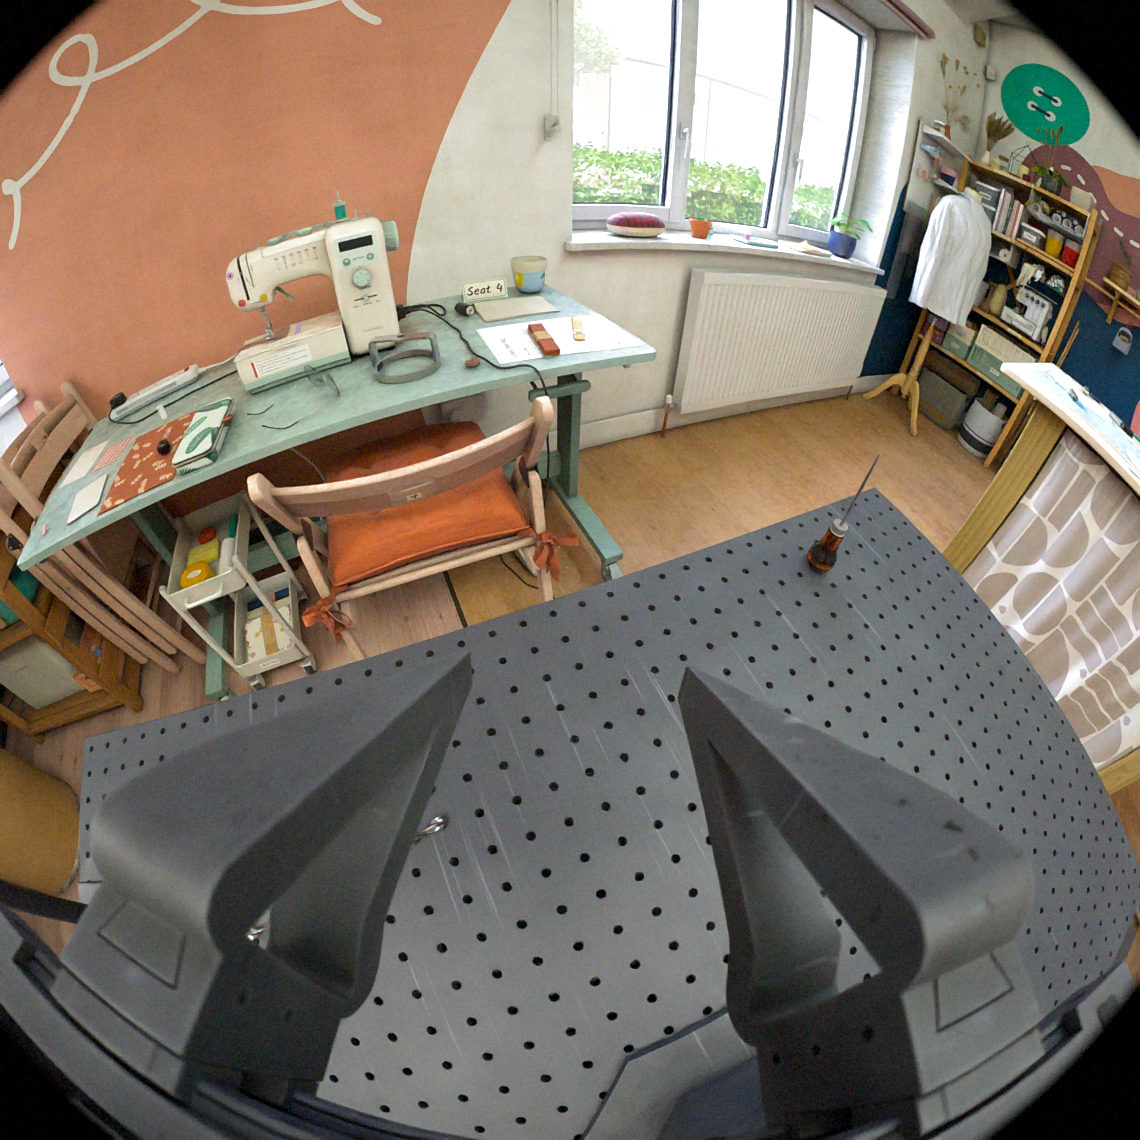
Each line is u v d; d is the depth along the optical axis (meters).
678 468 1.767
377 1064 0.140
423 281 1.122
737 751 0.067
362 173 0.821
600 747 0.285
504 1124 0.118
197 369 0.873
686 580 0.377
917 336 2.076
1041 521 0.709
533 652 0.344
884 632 0.335
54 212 0.419
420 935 0.201
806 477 1.755
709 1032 0.151
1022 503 0.758
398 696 0.070
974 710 0.275
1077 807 0.186
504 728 0.294
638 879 0.236
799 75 0.990
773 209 1.541
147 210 0.596
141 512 0.817
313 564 0.705
